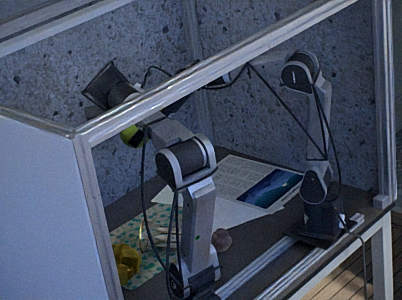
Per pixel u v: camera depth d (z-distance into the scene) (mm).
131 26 2139
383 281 2138
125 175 2246
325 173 1879
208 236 1547
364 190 2112
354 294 2867
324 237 1897
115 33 2104
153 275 1905
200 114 2399
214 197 1480
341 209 1905
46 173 1326
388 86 1907
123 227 2109
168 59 2267
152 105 1356
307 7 1635
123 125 1309
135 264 1926
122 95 1553
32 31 1687
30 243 1480
